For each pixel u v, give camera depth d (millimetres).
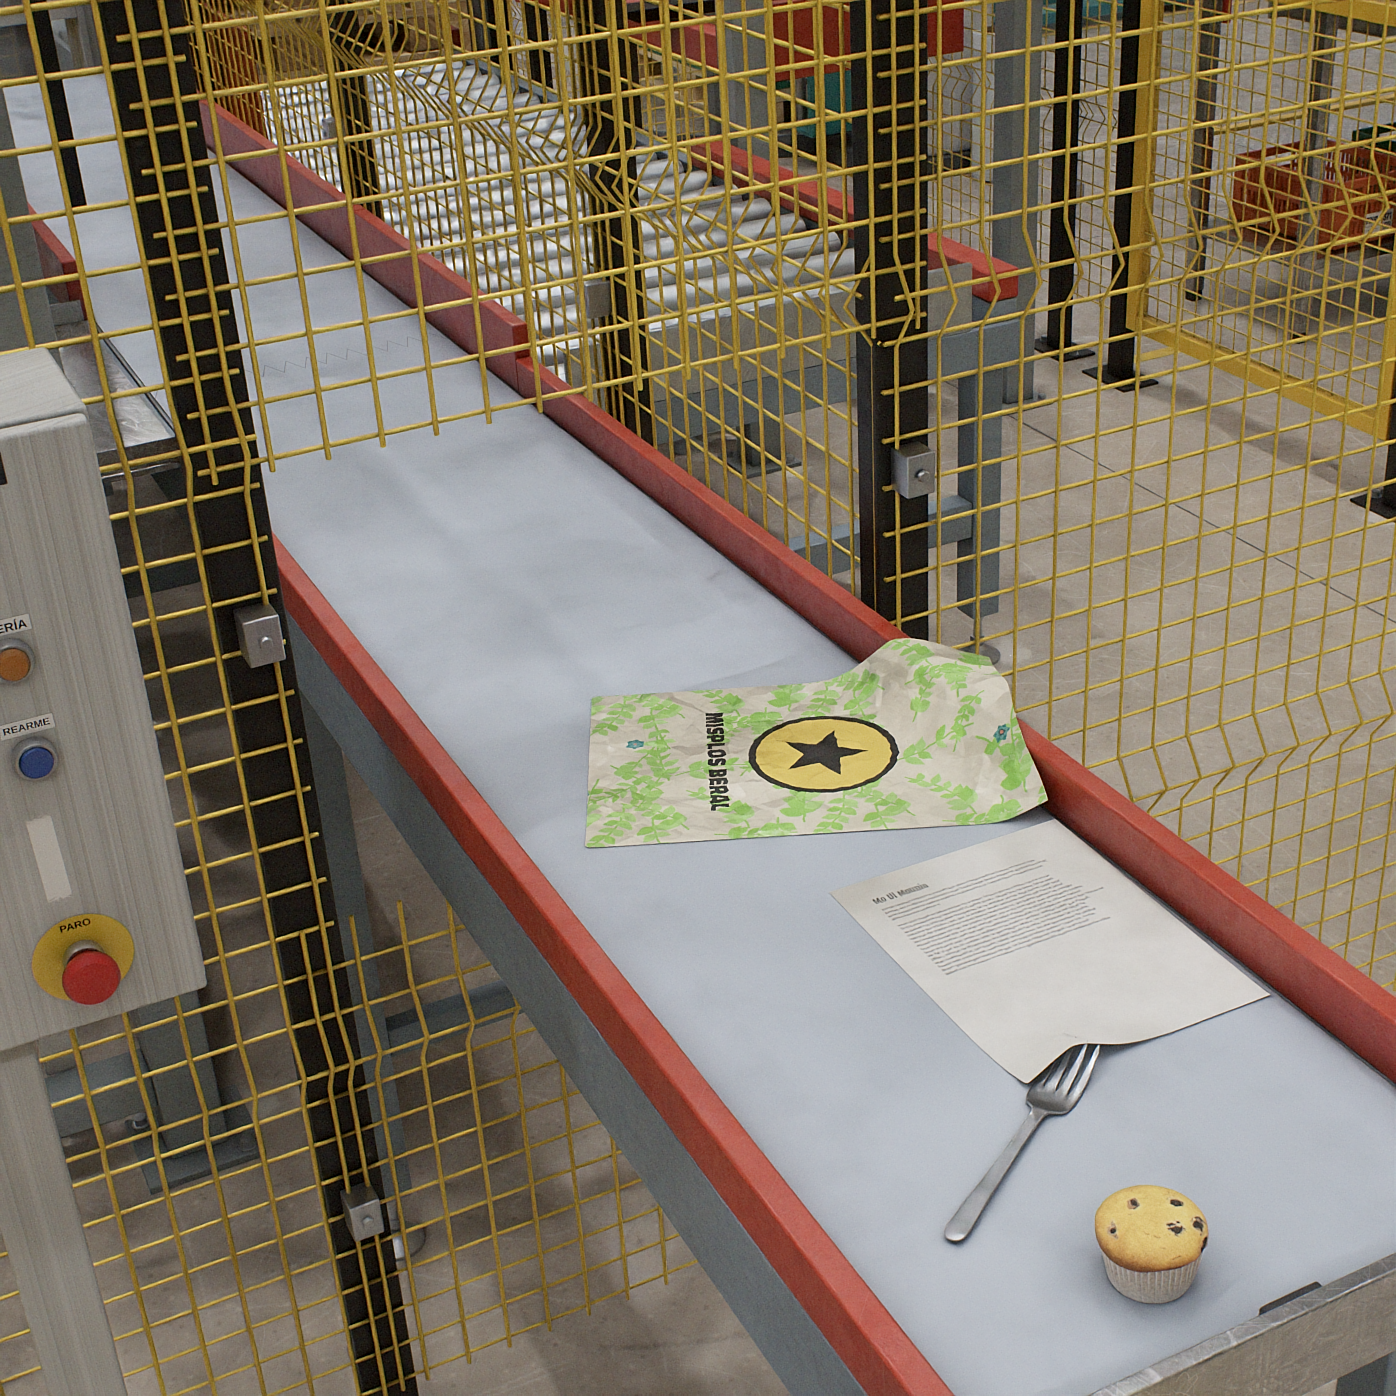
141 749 1420
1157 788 3490
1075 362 5358
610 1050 1479
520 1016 3028
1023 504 4570
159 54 1542
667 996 1523
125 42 1528
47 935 1446
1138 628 4013
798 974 1538
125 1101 2708
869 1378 1173
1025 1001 1493
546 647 2037
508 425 2585
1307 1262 1252
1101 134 7453
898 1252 1279
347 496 2409
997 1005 1491
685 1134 1368
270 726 1819
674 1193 1426
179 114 1558
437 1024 2490
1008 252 4900
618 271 1783
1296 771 3513
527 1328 2267
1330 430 4853
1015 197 4837
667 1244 2596
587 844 1711
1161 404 5060
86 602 1358
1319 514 4437
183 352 1645
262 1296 2555
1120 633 3998
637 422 2543
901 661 1883
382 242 3091
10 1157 1576
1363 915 3135
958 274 3473
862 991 1516
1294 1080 1401
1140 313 2057
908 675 1866
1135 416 2110
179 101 1553
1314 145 5132
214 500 1708
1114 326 5164
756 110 4441
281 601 1774
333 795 2280
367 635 2082
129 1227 2677
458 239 4046
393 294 3114
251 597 1754
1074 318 5668
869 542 2057
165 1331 2512
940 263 3652
